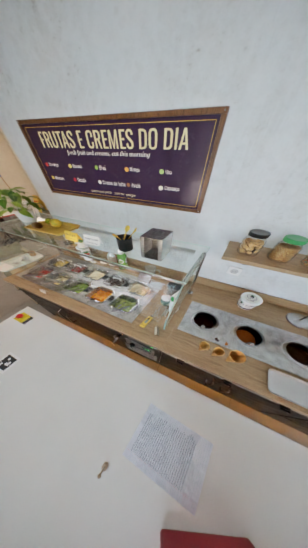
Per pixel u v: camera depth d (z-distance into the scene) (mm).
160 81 550
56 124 796
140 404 729
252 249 731
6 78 740
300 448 629
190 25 447
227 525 495
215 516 507
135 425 672
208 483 557
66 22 537
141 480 559
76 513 506
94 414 698
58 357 887
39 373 821
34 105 780
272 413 1023
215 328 943
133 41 509
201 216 860
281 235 767
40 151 955
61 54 601
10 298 2143
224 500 530
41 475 564
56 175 1045
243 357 681
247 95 498
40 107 775
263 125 531
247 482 561
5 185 4247
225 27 429
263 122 526
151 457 602
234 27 423
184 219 916
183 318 1003
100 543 468
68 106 723
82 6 498
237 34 429
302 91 454
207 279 1206
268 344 876
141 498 530
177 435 651
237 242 881
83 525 490
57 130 817
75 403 727
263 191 666
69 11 516
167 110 587
